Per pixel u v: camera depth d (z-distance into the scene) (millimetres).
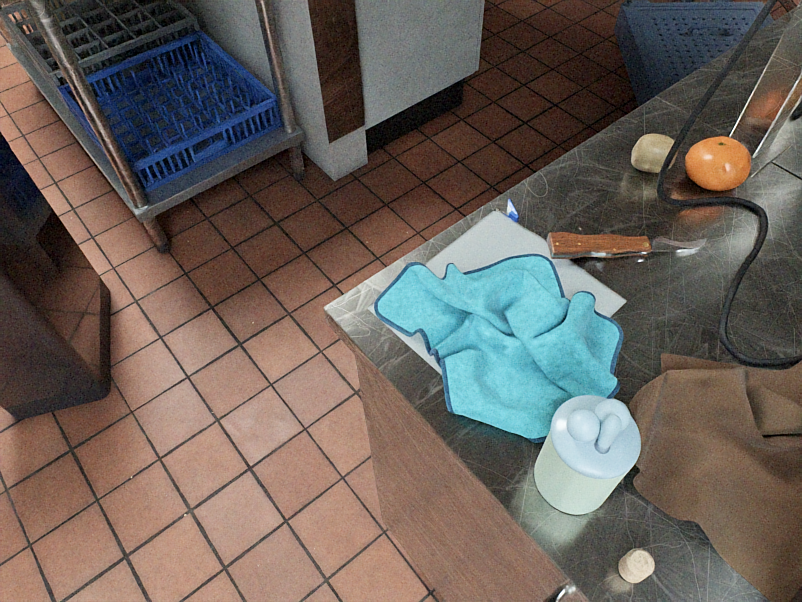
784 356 582
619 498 507
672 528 492
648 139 700
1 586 1317
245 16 1893
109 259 1854
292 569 1325
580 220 690
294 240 1883
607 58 2409
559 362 561
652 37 2173
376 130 2053
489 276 589
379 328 611
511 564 652
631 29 2196
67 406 1559
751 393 544
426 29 1899
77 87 1378
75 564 1341
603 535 490
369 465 1458
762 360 572
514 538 593
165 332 1694
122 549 1357
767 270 643
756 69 849
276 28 1616
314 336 1675
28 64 2121
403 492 915
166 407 1559
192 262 1840
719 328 597
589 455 428
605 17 2582
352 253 1847
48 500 1425
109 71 1926
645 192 714
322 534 1367
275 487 1431
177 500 1418
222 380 1601
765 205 698
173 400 1570
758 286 631
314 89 1778
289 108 1804
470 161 2076
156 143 1838
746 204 693
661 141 695
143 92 1988
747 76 840
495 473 522
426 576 1184
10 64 2473
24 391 1461
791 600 432
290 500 1413
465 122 2197
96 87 1933
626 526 493
